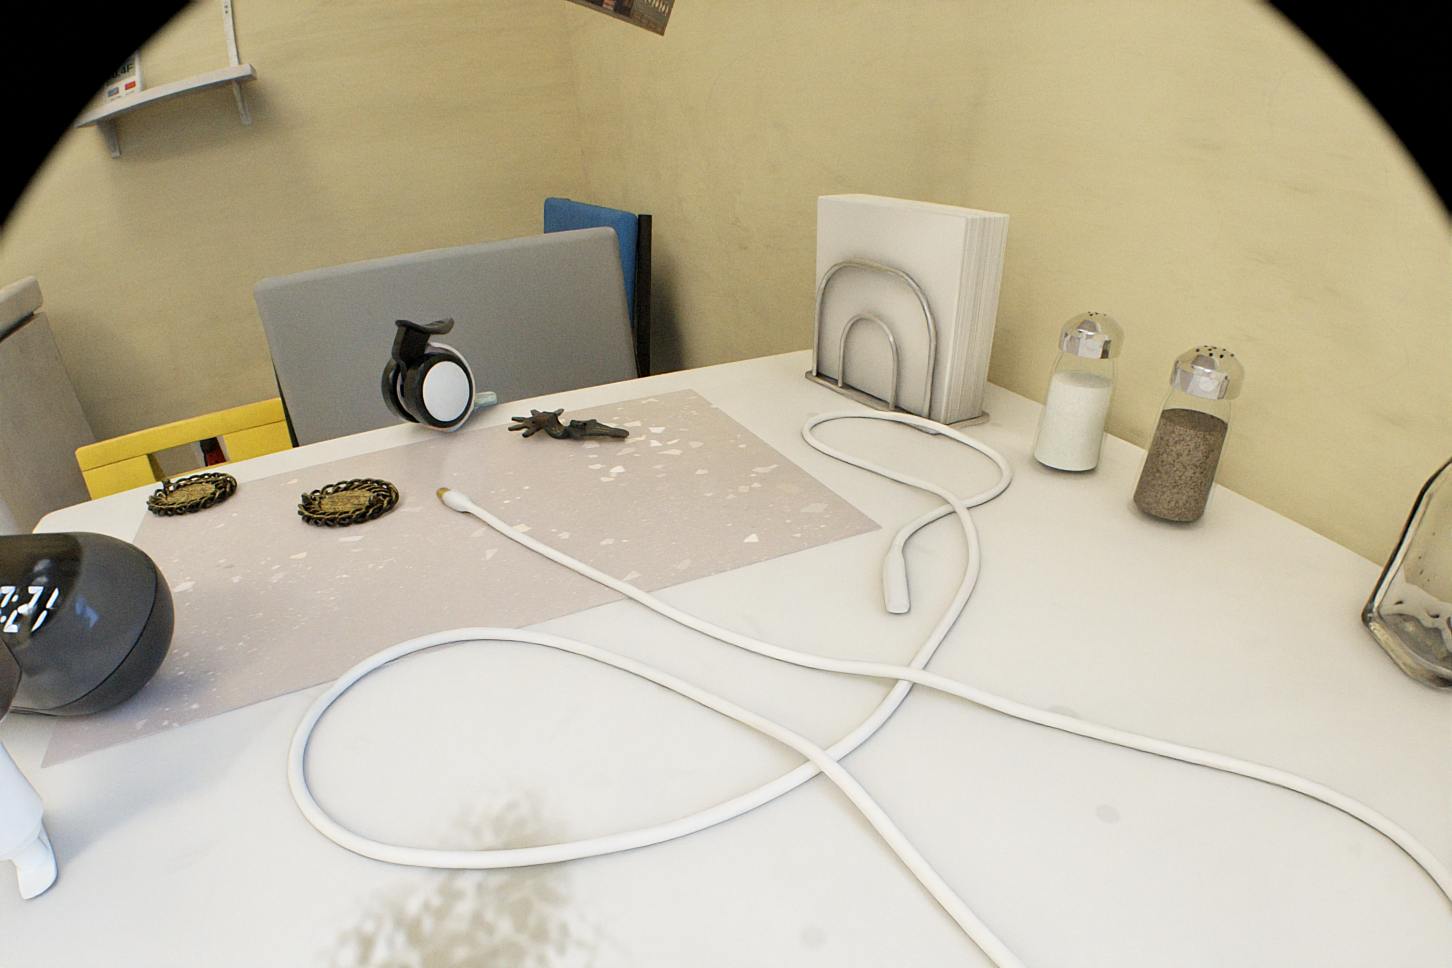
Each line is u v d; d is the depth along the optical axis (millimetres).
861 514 380
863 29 570
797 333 827
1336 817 213
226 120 1059
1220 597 312
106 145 984
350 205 1221
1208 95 347
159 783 243
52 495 943
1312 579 322
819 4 606
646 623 310
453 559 358
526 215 1359
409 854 211
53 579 262
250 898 205
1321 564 332
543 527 381
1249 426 395
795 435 472
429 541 374
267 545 380
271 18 999
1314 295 337
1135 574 328
